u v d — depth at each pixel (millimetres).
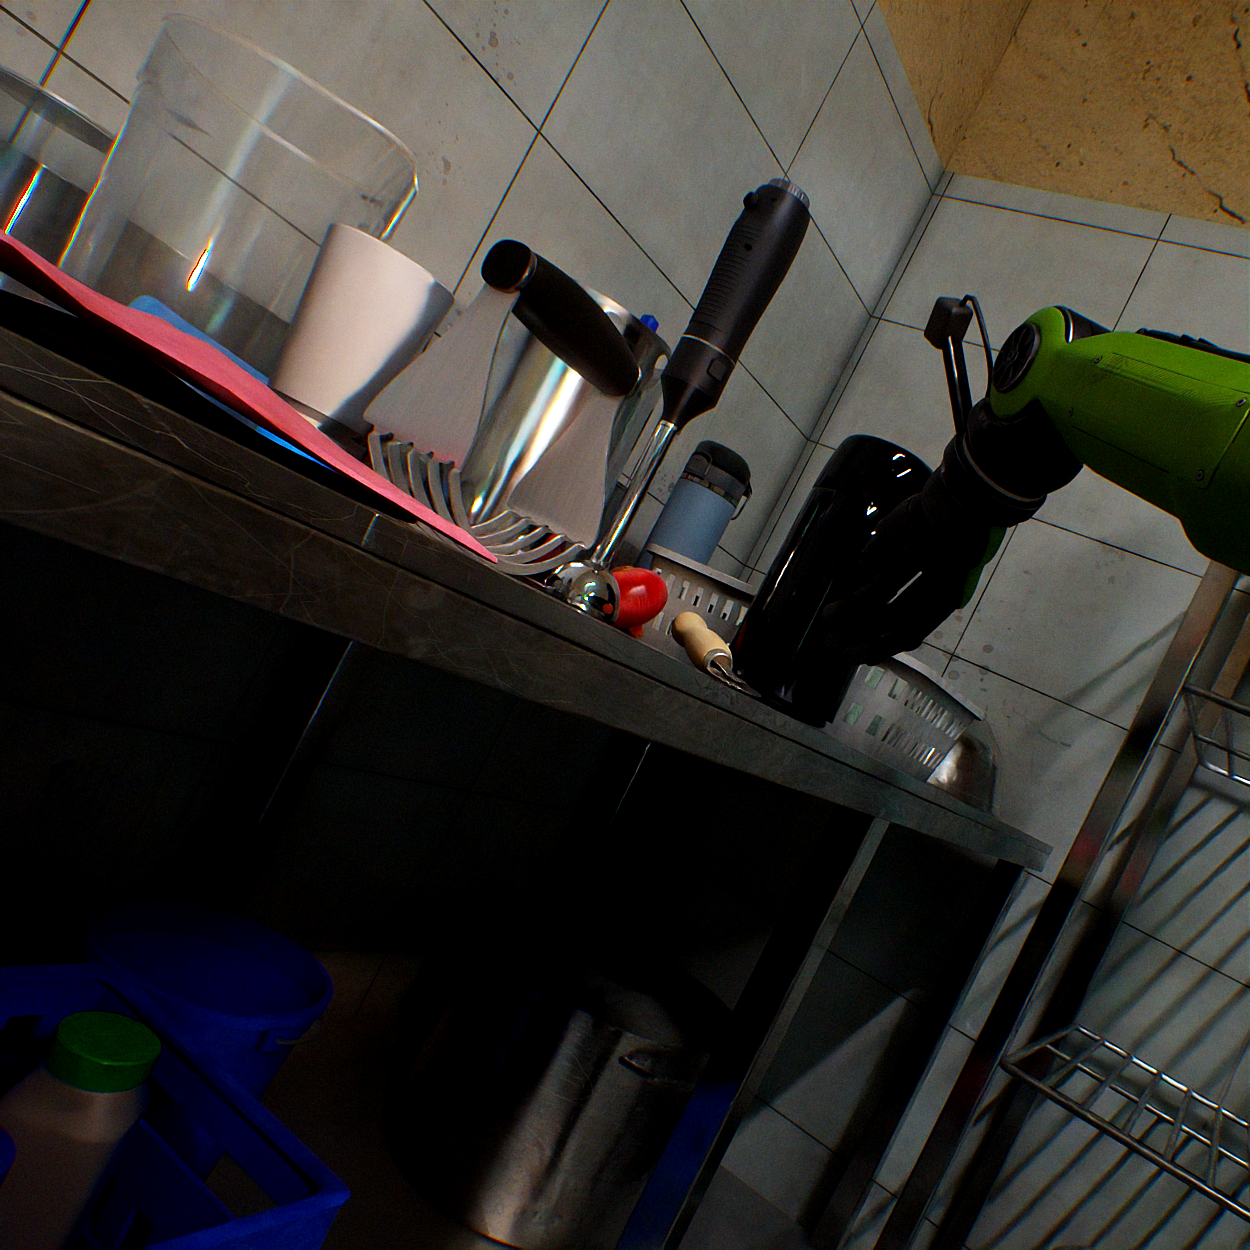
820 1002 1574
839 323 1751
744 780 1712
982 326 580
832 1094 1535
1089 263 1680
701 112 1303
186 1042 797
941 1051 1487
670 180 1306
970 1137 1444
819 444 1804
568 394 875
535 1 1054
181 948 1027
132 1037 740
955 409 598
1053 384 505
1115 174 1703
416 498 449
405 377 443
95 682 962
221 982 1045
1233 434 365
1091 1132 1385
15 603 879
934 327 593
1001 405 546
